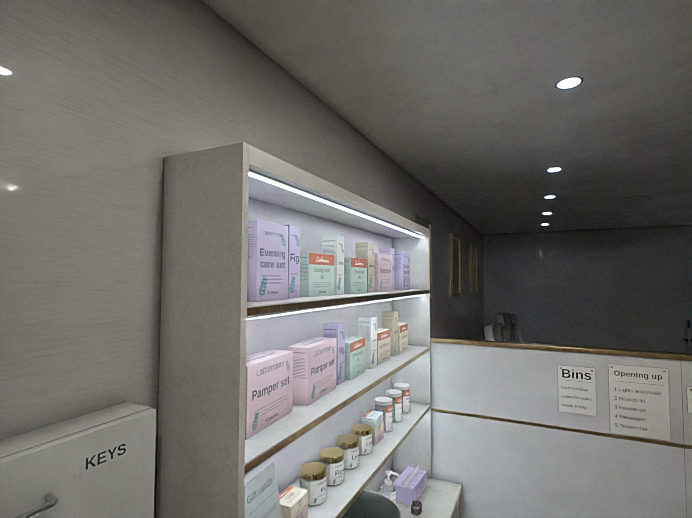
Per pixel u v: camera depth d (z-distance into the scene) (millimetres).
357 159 1811
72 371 684
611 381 1730
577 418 1782
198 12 960
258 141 1160
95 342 720
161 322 841
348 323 1658
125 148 781
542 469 1833
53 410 656
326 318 1485
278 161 870
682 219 4481
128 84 789
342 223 1605
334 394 1201
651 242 5065
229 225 771
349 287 1393
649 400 1669
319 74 1320
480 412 1961
